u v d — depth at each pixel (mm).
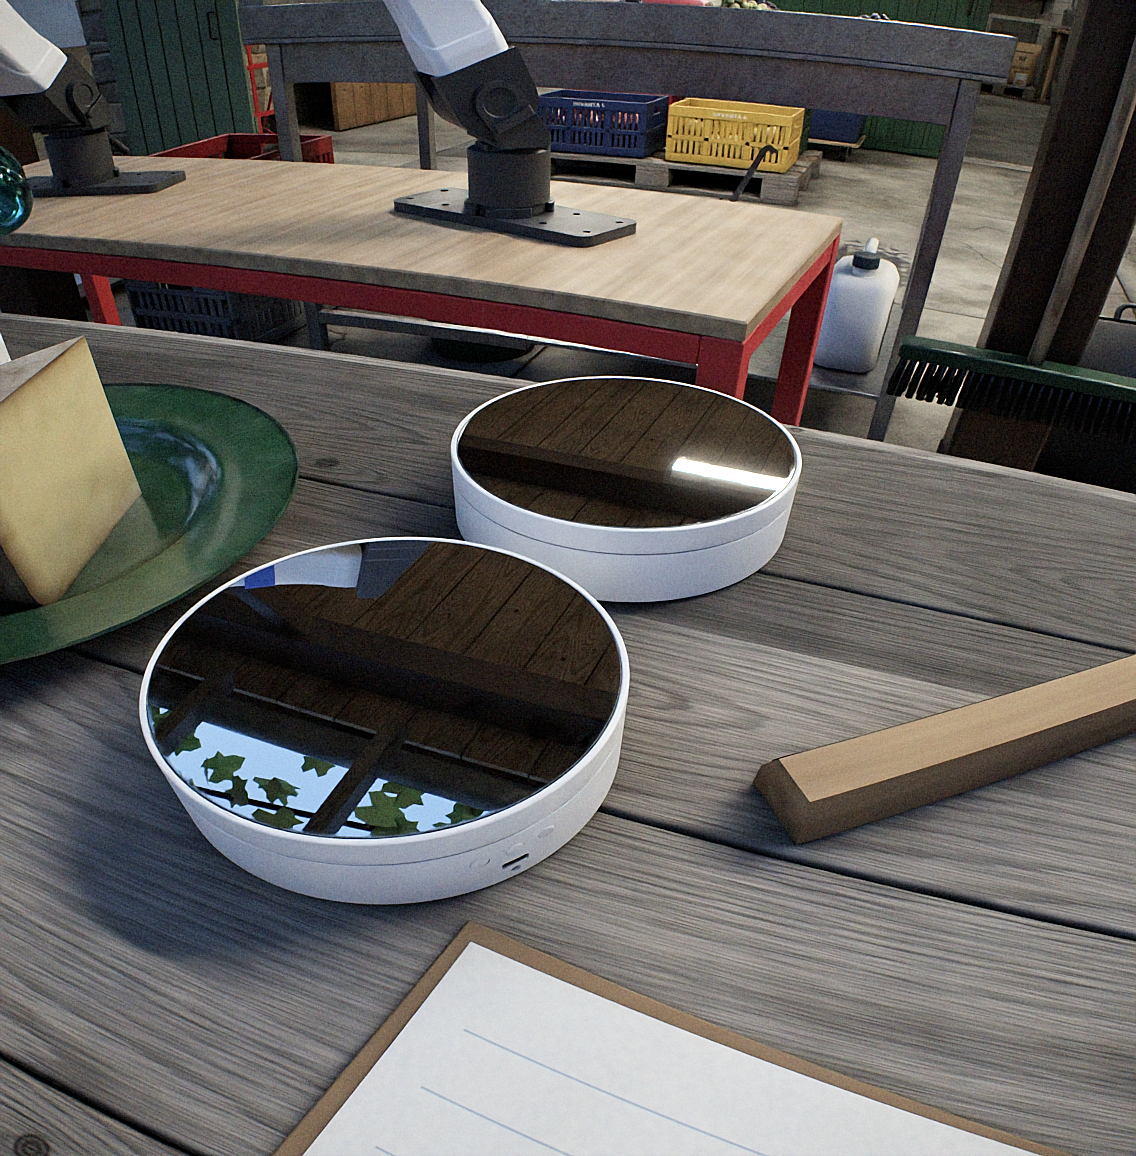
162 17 3549
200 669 256
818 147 4734
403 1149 180
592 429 374
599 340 568
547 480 341
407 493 406
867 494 411
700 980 221
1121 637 331
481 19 547
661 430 374
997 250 3150
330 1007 212
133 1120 185
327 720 242
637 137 3563
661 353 556
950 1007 212
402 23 546
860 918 235
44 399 311
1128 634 332
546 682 255
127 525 373
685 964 224
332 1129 183
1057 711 268
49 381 313
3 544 294
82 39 5875
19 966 215
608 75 1357
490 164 634
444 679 255
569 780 227
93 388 344
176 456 415
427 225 679
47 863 243
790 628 334
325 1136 182
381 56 1448
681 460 355
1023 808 265
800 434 456
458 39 551
